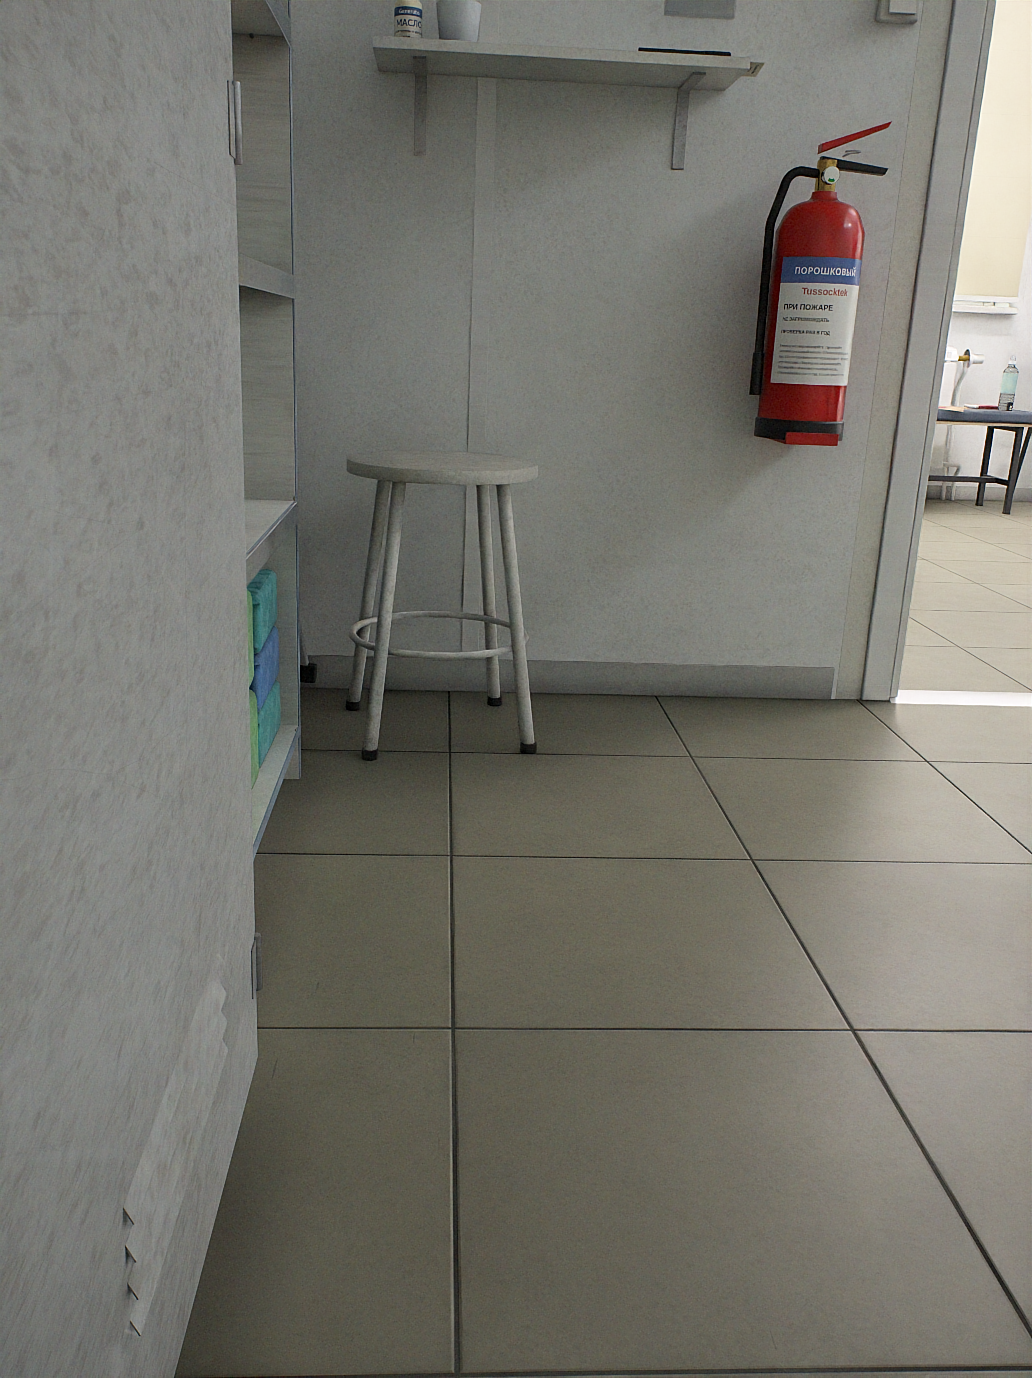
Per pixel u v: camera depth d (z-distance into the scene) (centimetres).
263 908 137.4
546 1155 97.8
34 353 41.3
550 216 202.2
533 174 200.1
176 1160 66.6
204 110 69.1
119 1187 55.3
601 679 225.8
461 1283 84.3
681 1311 82.7
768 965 129.5
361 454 192.7
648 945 132.6
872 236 206.1
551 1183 94.6
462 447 212.5
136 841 56.9
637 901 143.0
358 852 153.3
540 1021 116.9
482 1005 119.3
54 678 44.1
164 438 60.7
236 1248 86.6
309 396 208.4
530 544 218.3
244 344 159.2
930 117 201.2
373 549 200.2
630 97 197.6
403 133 197.2
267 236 155.5
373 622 205.2
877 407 214.7
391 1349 78.6
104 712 50.9
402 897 141.5
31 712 41.7
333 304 204.3
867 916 141.7
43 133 41.8
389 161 198.3
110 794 52.1
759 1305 83.5
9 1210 40.8
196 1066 71.5
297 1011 116.9
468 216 201.4
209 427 72.4
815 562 222.3
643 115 198.5
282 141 152.3
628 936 134.5
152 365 57.9
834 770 190.9
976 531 462.6
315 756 187.3
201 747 72.1
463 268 203.8
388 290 204.1
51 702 43.9
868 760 196.3
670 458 215.2
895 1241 90.1
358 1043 112.1
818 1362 79.1
